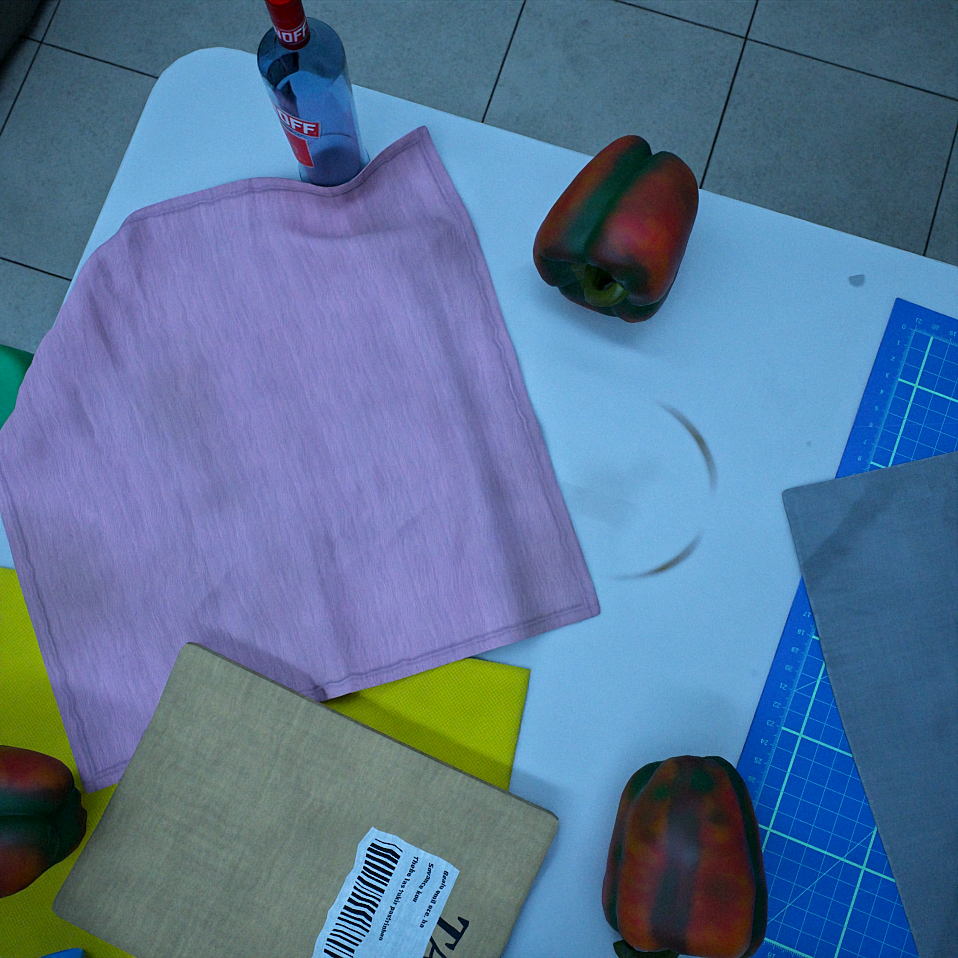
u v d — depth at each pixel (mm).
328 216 518
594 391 503
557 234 455
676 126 1330
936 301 512
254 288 511
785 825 464
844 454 495
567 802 468
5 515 490
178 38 1353
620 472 496
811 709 473
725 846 402
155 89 532
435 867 458
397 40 1352
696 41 1352
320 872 457
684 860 397
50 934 457
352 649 472
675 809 408
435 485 493
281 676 475
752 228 519
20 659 479
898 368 503
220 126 529
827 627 477
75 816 435
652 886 398
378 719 474
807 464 497
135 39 1352
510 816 453
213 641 479
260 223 517
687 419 501
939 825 463
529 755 472
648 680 478
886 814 464
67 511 491
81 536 489
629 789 438
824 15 1359
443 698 475
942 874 459
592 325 509
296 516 490
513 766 471
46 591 482
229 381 503
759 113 1334
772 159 1322
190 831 460
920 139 1327
